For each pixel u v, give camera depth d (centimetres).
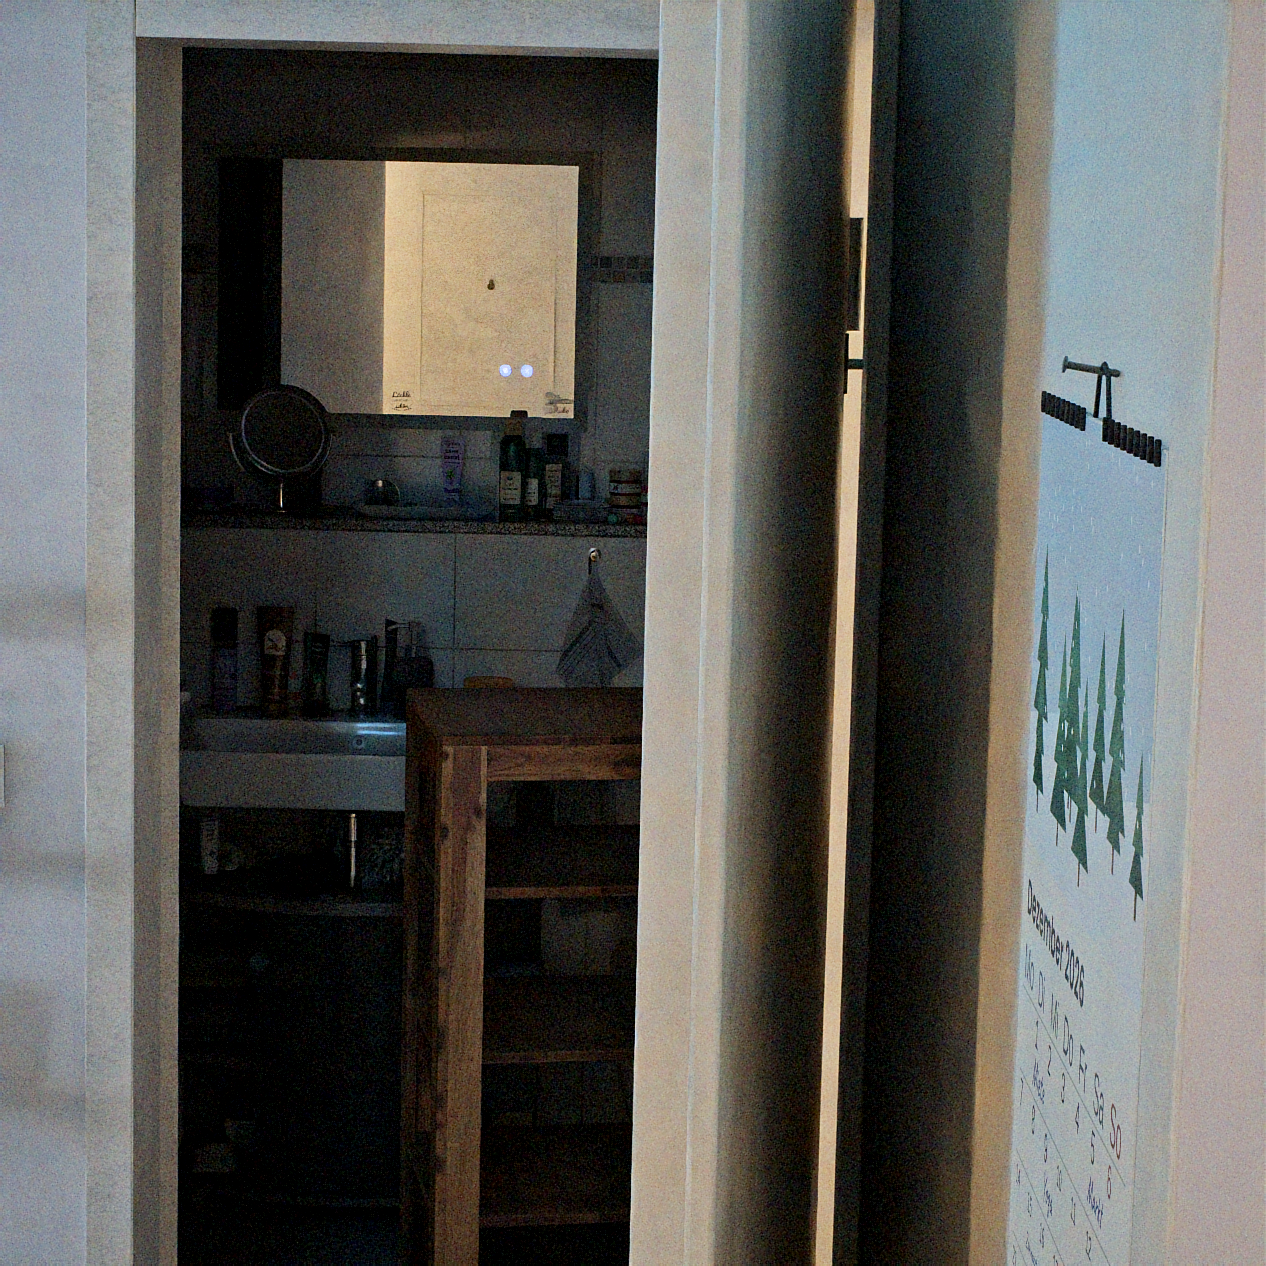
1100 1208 108.3
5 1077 395.3
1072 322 125.9
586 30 376.3
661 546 136.3
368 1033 561.4
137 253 381.6
